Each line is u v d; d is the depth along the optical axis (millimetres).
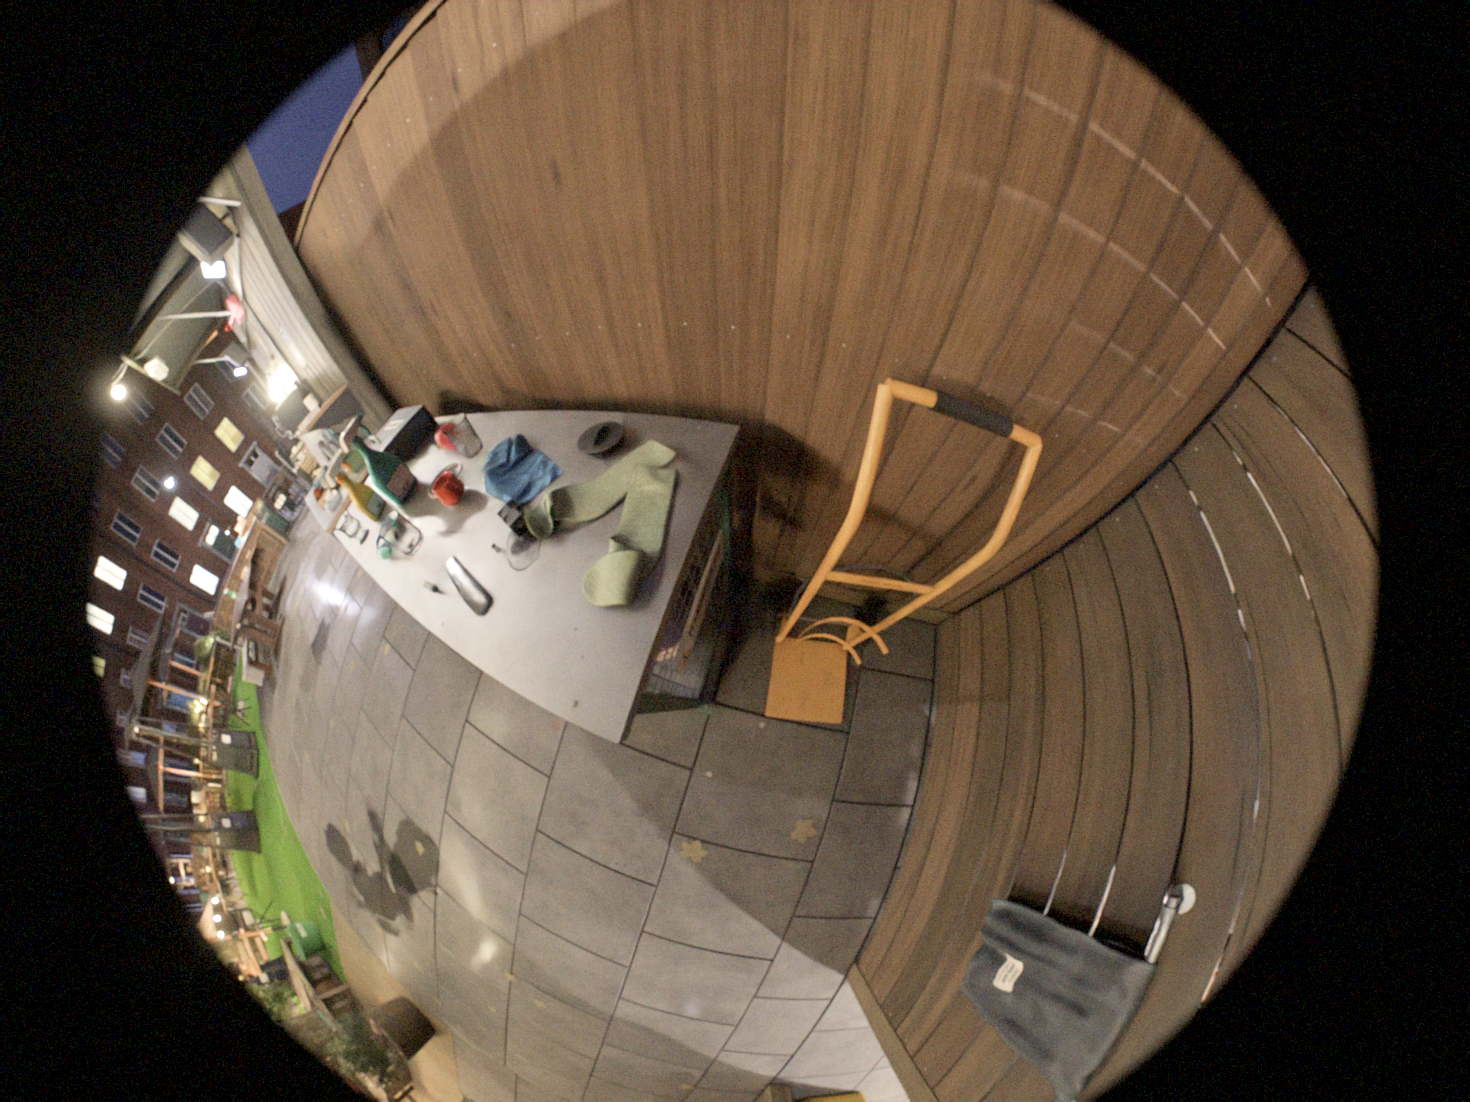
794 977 499
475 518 464
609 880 764
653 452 515
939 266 240
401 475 472
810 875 796
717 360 521
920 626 1287
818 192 202
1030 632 664
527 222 246
